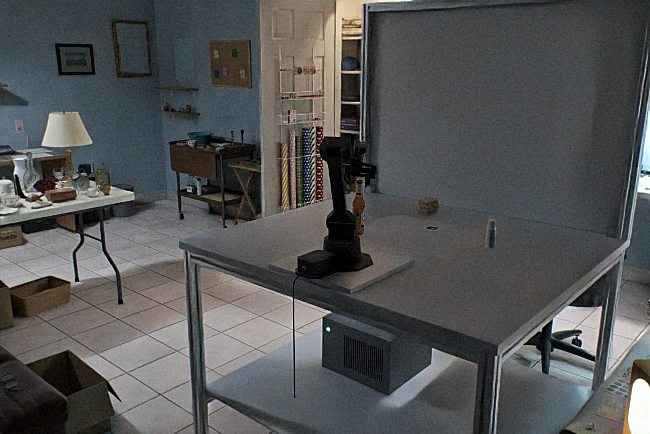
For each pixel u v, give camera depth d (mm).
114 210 6036
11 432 1664
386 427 2266
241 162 5409
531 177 2578
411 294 1803
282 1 4352
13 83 5429
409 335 1679
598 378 2518
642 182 3754
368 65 2982
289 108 4595
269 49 4350
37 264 4699
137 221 5911
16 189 3925
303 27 4537
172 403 2833
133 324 3658
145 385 2987
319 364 2722
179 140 5860
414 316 1651
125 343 3418
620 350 3364
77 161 5998
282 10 4381
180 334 3527
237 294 4116
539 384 2569
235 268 2136
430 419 2317
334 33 4836
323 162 4969
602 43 2295
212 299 4031
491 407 1554
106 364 3188
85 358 3251
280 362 2738
